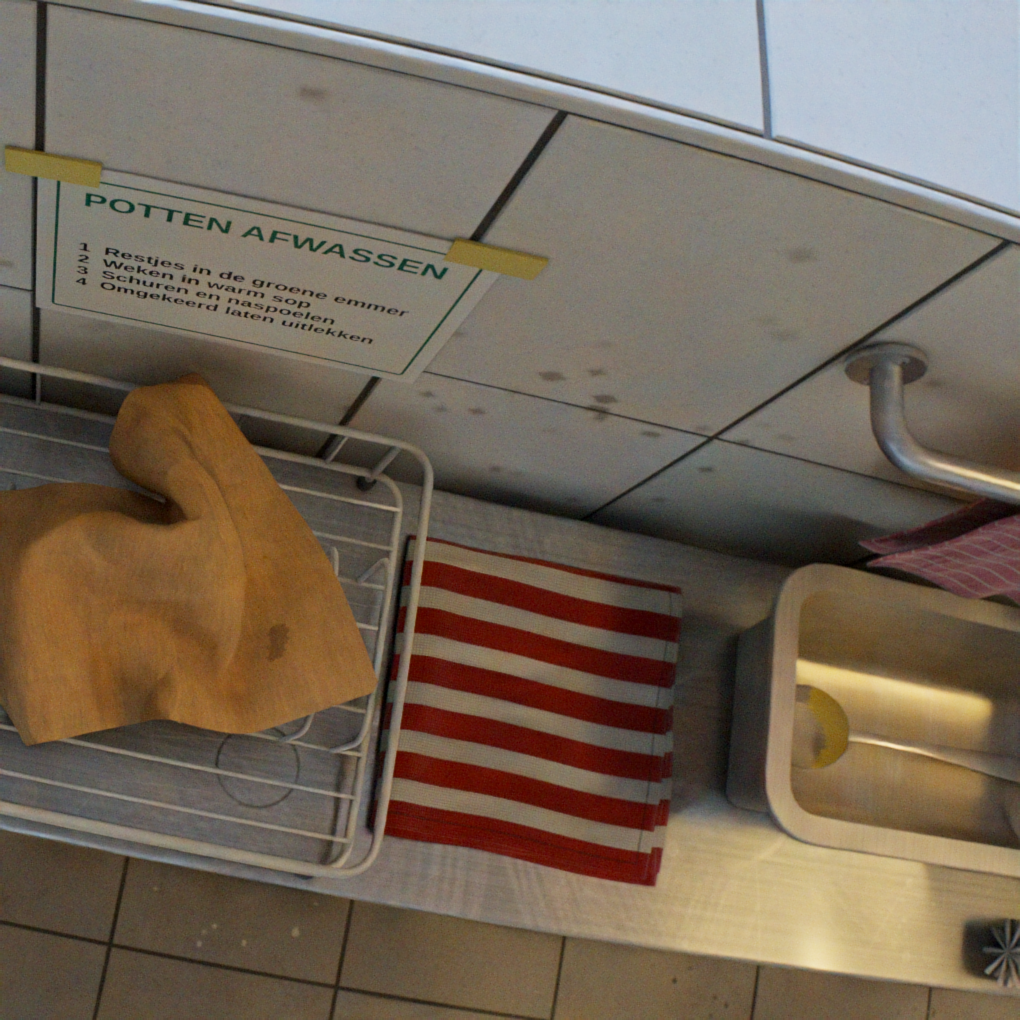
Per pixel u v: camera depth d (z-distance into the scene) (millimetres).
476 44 421
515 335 598
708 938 721
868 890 728
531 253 522
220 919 1532
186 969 1515
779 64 423
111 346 724
